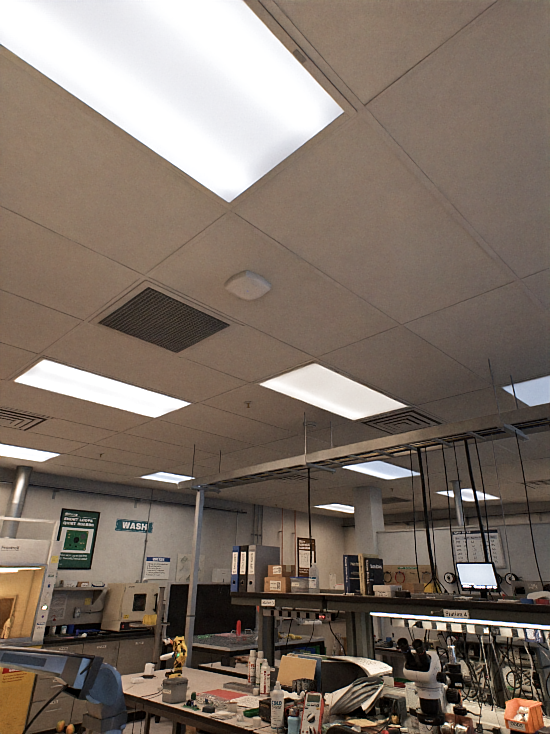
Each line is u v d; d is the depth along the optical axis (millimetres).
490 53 1277
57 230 1927
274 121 1456
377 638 6142
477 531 5751
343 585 3596
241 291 2235
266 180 1661
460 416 4003
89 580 6371
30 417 4113
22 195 1757
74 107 1426
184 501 7573
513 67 1311
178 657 3374
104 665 878
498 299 2354
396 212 1808
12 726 4869
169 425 4335
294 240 1960
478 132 1492
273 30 1220
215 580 7618
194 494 7811
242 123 1463
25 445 5017
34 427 4396
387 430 4360
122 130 1489
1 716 4829
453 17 1199
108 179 1679
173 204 1782
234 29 1222
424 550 6137
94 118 1454
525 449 4938
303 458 3826
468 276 2180
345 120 1446
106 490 6869
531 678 2447
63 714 5214
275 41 1247
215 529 8015
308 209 1797
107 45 1264
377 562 3093
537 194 1725
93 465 5877
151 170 1638
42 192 1742
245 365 3106
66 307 2468
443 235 1925
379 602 2776
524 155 1571
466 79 1340
